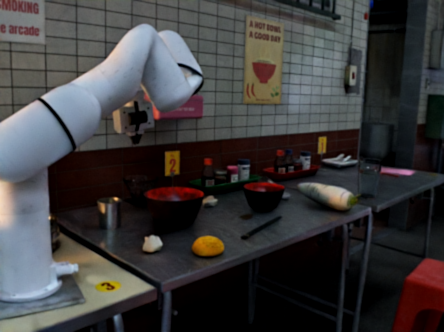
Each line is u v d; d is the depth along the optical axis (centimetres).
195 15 158.0
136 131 129.6
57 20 121.7
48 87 122.9
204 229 116.6
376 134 394.2
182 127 161.7
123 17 136.9
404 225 348.0
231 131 181.2
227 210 136.5
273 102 197.9
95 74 72.0
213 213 132.6
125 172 146.4
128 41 74.0
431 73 341.8
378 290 237.9
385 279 252.7
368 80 450.4
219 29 167.7
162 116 139.9
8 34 112.3
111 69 72.1
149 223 120.4
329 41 225.3
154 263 92.4
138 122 124.8
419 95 328.2
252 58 183.2
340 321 155.3
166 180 159.9
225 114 177.1
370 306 219.2
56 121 62.6
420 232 343.6
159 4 146.0
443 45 326.8
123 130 124.4
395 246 309.9
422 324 174.1
